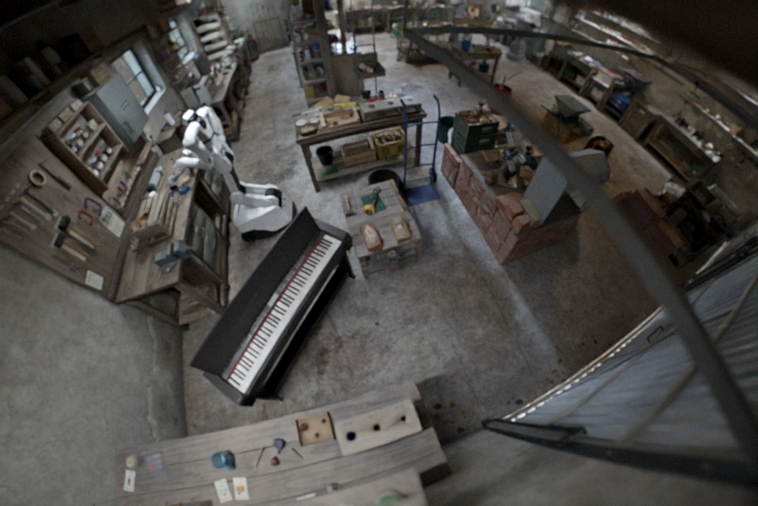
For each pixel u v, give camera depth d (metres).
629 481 0.441
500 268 2.688
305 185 3.239
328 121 2.640
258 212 2.508
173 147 2.646
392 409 1.160
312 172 2.889
